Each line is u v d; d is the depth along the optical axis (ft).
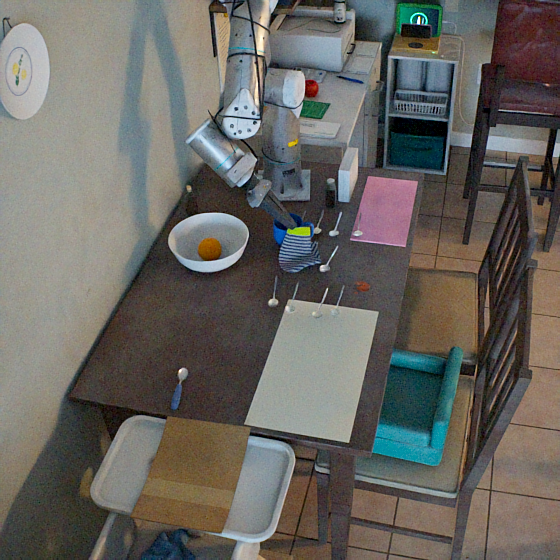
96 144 6.227
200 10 8.128
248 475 5.577
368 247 7.469
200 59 8.362
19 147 5.099
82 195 6.116
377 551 7.570
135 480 5.586
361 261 7.311
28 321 5.541
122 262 7.084
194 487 5.501
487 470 8.227
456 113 13.045
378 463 6.645
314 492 8.161
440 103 12.416
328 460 6.719
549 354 9.493
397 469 6.594
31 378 5.685
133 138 6.933
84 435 6.737
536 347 9.602
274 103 7.477
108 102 6.325
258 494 5.445
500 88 9.356
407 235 7.560
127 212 7.040
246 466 5.640
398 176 8.401
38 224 5.500
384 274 7.148
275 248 7.533
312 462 8.468
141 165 7.203
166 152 7.780
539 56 8.934
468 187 11.994
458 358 6.682
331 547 7.119
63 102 5.592
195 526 5.187
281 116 7.541
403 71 12.223
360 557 7.523
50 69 5.333
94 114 6.111
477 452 6.039
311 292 7.010
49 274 5.762
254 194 6.928
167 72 7.490
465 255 11.089
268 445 5.763
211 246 7.253
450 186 12.470
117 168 6.692
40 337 5.747
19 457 5.632
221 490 5.473
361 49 11.035
